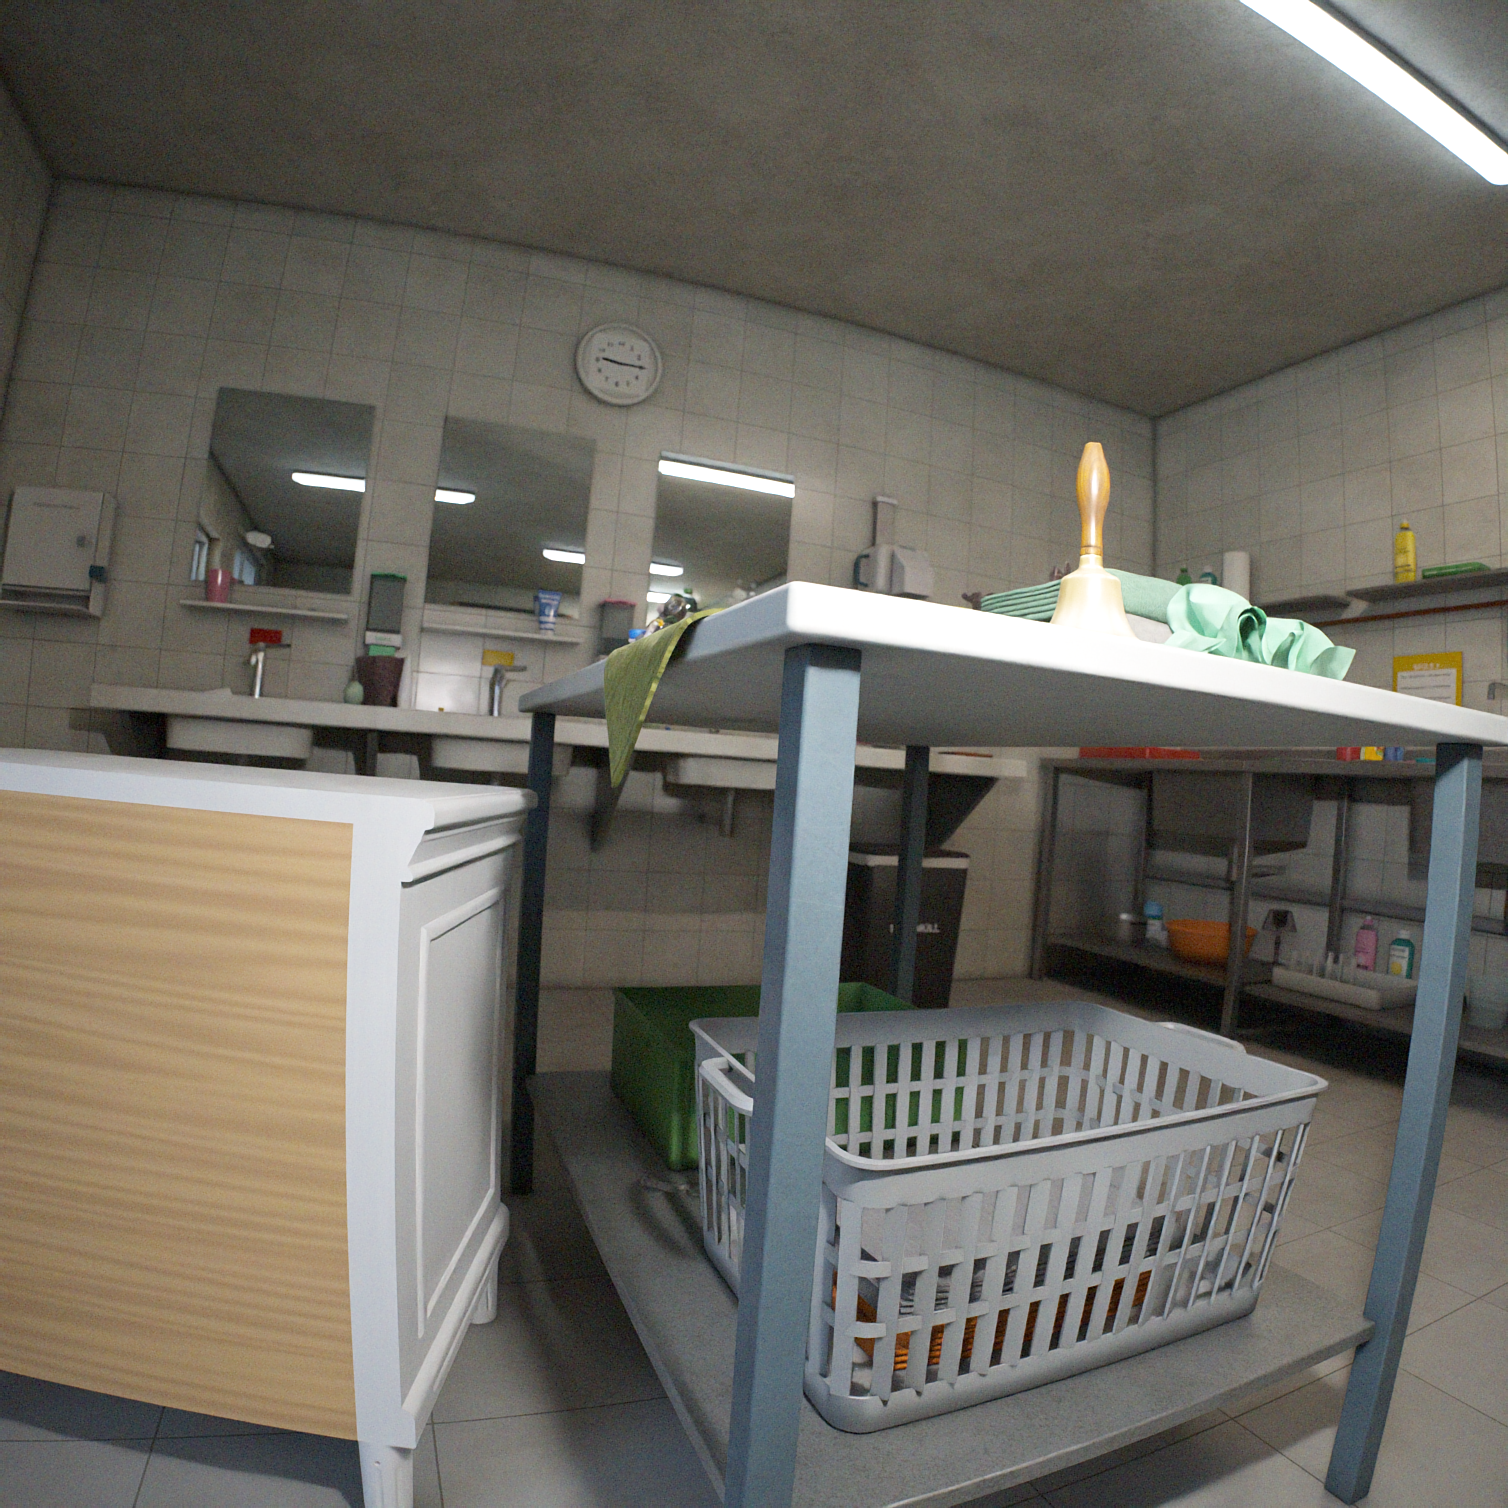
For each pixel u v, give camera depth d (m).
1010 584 3.701
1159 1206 0.762
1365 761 2.487
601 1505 0.803
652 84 2.119
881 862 2.996
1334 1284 1.261
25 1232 0.697
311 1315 0.711
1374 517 2.959
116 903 0.710
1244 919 2.771
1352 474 3.044
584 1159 1.198
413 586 2.852
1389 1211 0.820
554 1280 1.245
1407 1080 0.827
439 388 2.867
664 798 3.170
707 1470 0.633
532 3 1.827
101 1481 0.708
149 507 2.537
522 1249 1.325
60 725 2.448
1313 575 3.205
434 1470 0.821
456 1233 0.919
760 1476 0.526
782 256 2.967
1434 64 1.679
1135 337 3.272
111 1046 0.707
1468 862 0.807
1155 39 1.788
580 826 3.062
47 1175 0.700
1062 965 3.819
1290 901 3.217
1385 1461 0.851
